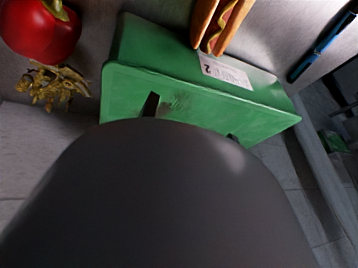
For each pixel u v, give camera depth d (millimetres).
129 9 222
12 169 305
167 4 221
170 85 198
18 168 309
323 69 358
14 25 162
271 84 322
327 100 1466
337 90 1810
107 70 170
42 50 194
